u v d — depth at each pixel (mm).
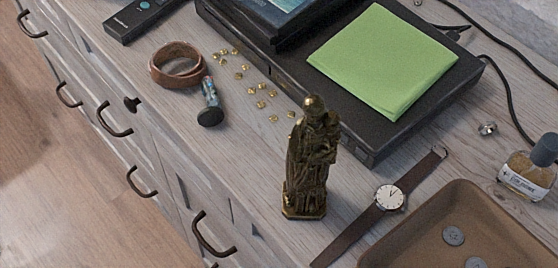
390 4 762
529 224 629
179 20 808
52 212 1581
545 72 755
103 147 1704
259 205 642
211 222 1031
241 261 1018
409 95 659
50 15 1082
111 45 780
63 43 1152
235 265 1051
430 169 664
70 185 1630
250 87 735
